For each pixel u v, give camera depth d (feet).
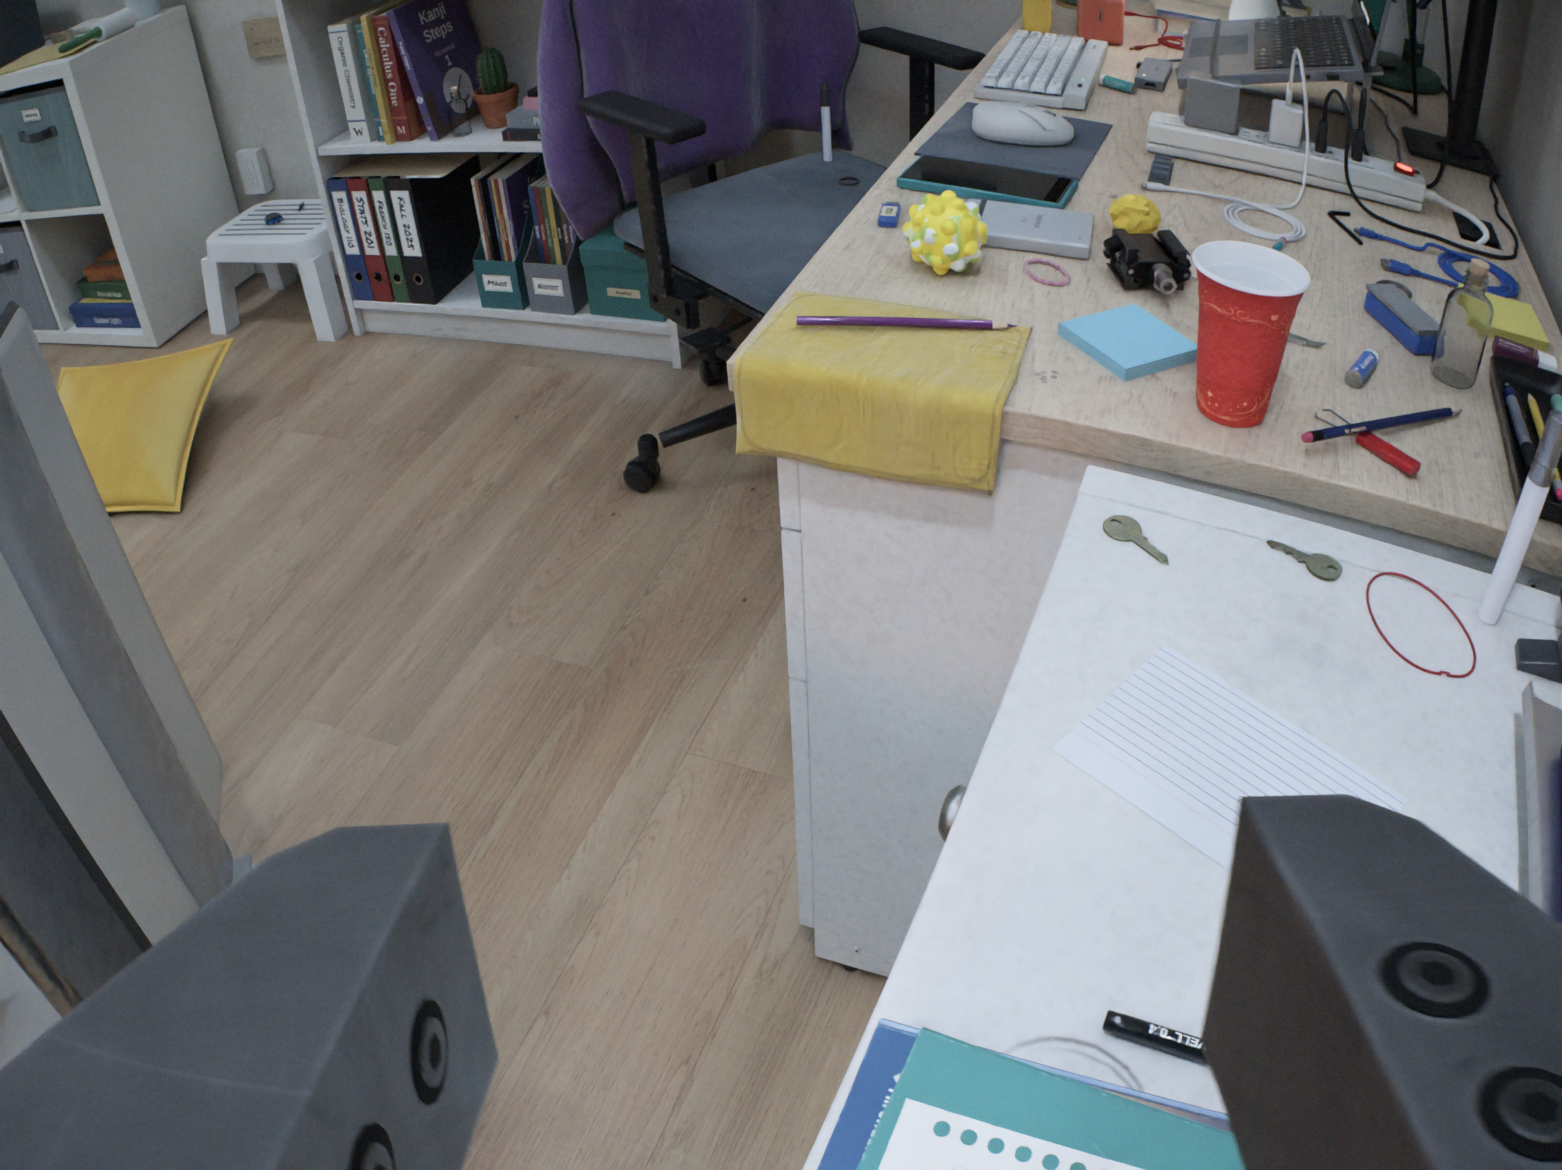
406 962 0.291
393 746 5.443
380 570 6.350
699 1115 4.105
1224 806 1.736
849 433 2.745
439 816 5.135
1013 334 2.745
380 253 7.750
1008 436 2.589
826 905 4.208
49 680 2.759
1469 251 3.123
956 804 2.212
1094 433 2.490
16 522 2.588
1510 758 1.738
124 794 3.144
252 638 6.073
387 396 7.654
